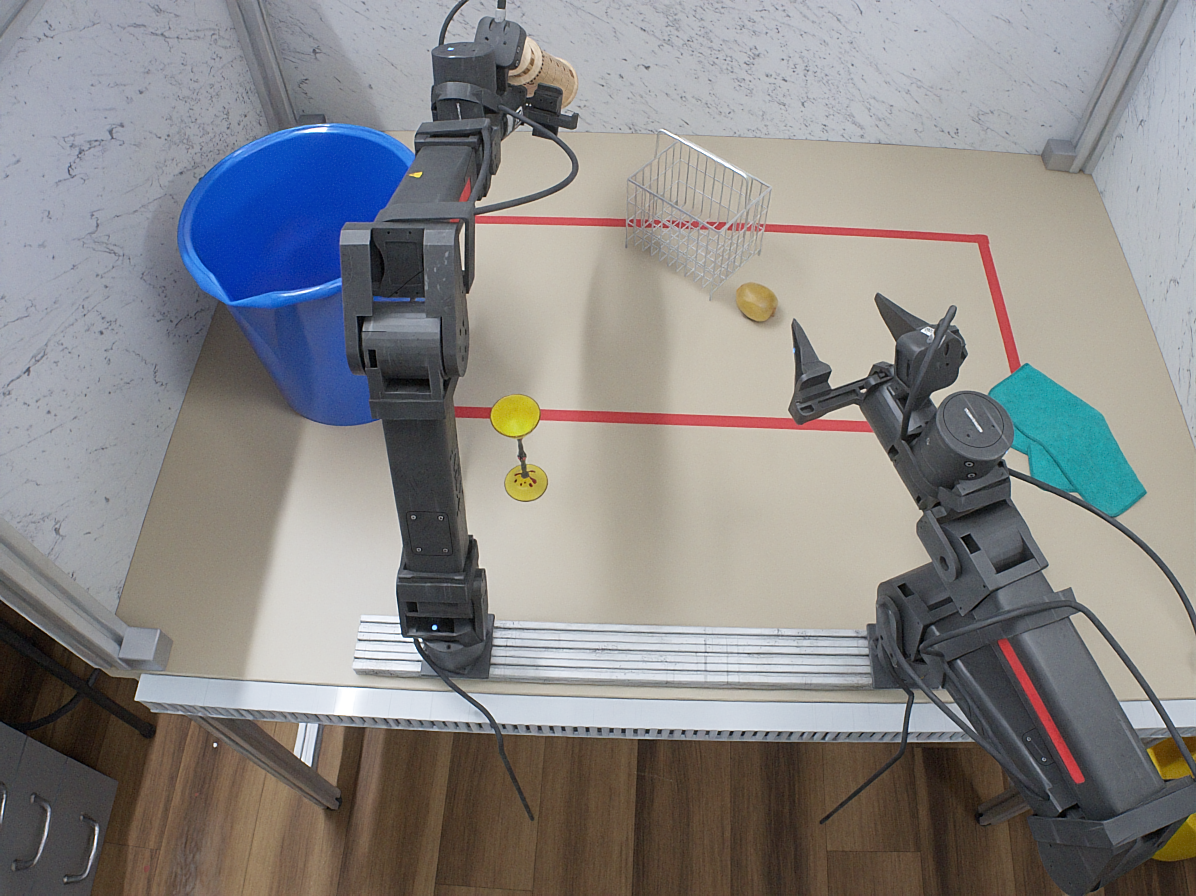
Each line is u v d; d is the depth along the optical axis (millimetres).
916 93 1314
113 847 1614
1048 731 658
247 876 1597
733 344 1177
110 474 957
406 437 724
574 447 1091
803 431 1106
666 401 1128
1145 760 618
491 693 935
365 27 1246
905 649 844
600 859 1629
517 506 1048
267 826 1648
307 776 1506
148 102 990
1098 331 1199
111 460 958
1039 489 1065
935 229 1297
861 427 1110
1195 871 1597
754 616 978
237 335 1181
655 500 1054
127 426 990
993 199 1335
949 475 694
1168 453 1094
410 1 1211
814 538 1029
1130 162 1255
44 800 1363
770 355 1168
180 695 925
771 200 1323
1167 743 1721
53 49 799
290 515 1039
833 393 785
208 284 876
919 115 1348
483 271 1242
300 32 1251
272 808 1666
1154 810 593
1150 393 1144
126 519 993
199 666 940
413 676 935
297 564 1006
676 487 1063
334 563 1007
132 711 1758
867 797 1690
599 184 1337
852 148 1390
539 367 1154
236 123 1234
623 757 1731
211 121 1156
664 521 1039
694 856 1633
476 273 1240
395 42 1267
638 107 1360
